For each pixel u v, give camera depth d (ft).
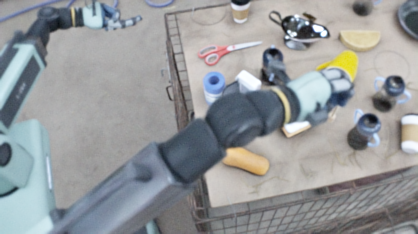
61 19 3.230
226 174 3.368
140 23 7.714
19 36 2.842
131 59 7.281
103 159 6.314
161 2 7.966
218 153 1.555
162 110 6.699
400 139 3.418
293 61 3.905
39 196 2.717
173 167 1.562
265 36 4.082
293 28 3.955
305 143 3.463
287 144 3.470
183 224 5.724
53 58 7.432
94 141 6.485
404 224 5.355
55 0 8.168
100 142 6.470
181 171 1.563
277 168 3.366
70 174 6.215
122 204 1.595
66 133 6.592
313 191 5.794
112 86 7.008
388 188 5.725
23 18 8.061
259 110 1.616
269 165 3.384
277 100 1.633
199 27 4.196
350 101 3.643
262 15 4.230
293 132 3.392
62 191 6.076
